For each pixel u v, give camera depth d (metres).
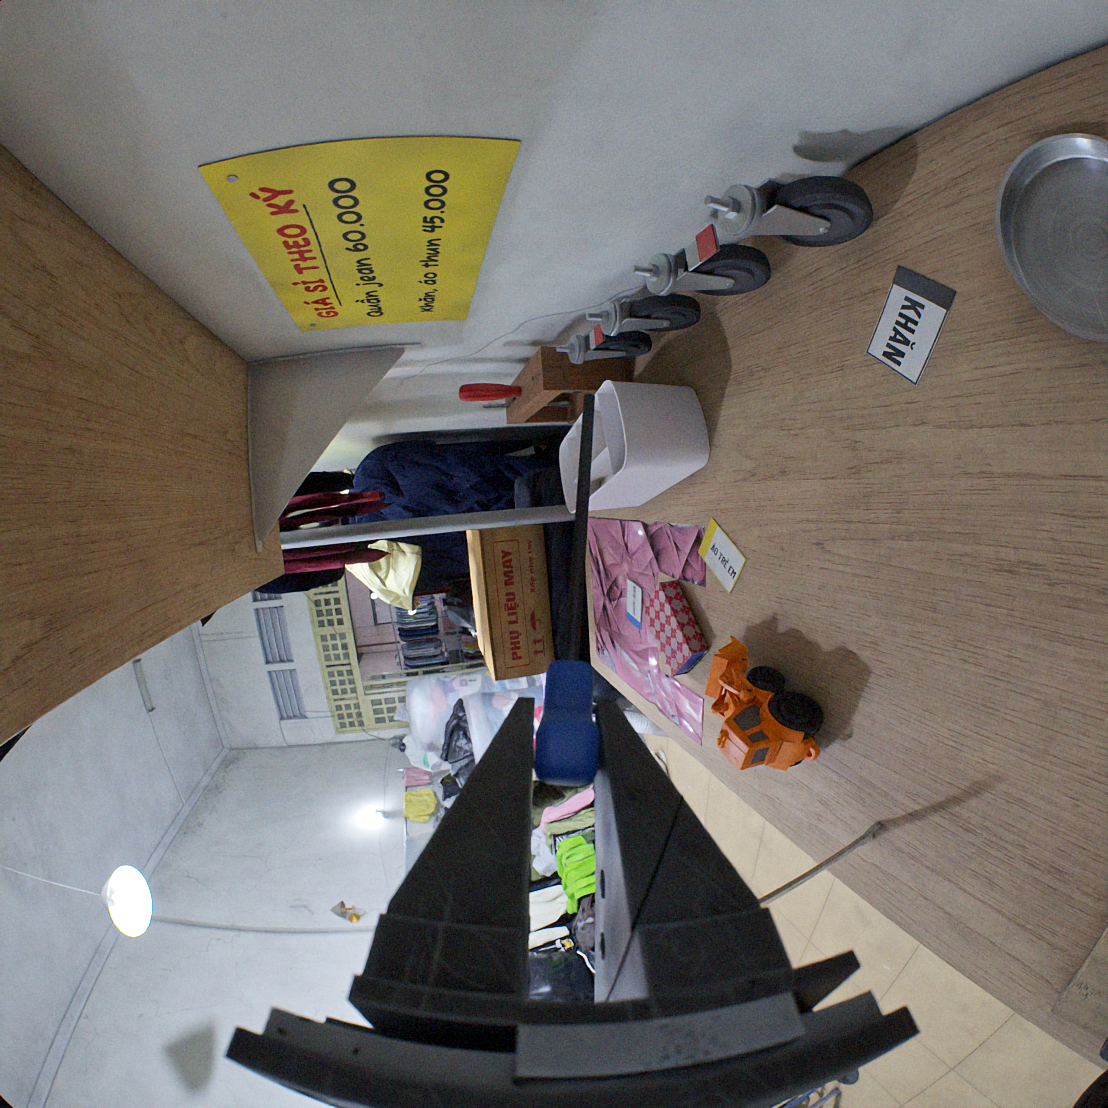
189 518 0.375
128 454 0.261
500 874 0.070
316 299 0.404
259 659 5.459
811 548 0.338
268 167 0.187
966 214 0.144
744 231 0.223
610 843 0.088
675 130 0.208
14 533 0.131
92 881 1.752
